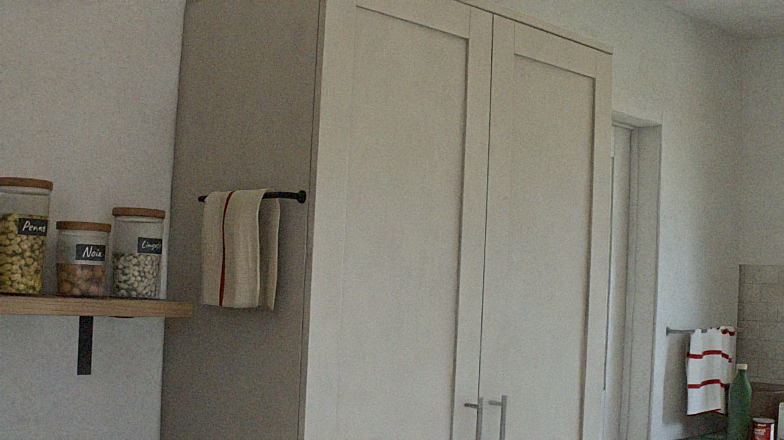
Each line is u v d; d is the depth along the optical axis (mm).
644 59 3308
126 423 1937
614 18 3183
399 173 1816
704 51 3617
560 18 2971
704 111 3604
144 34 1978
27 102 1800
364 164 1756
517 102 2060
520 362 2057
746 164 3801
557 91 2160
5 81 1769
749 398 3169
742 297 3768
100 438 1895
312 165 1679
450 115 1914
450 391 1905
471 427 1935
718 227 3667
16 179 1654
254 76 1826
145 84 1980
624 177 3402
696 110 3560
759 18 3505
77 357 1866
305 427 1643
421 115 1858
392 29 1808
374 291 1768
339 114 1705
